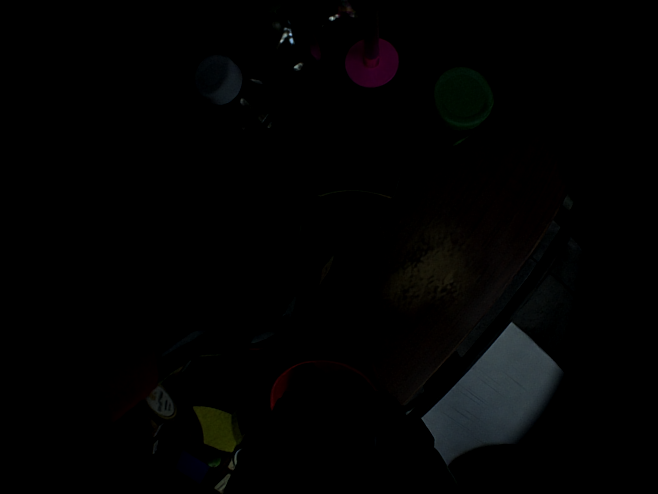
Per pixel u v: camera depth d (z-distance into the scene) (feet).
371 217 0.844
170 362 0.206
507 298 3.481
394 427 0.386
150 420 1.253
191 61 0.620
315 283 0.495
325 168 0.755
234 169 0.817
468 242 0.793
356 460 0.277
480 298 0.820
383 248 0.857
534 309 3.415
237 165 0.812
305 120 0.823
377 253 0.864
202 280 0.265
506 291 3.465
